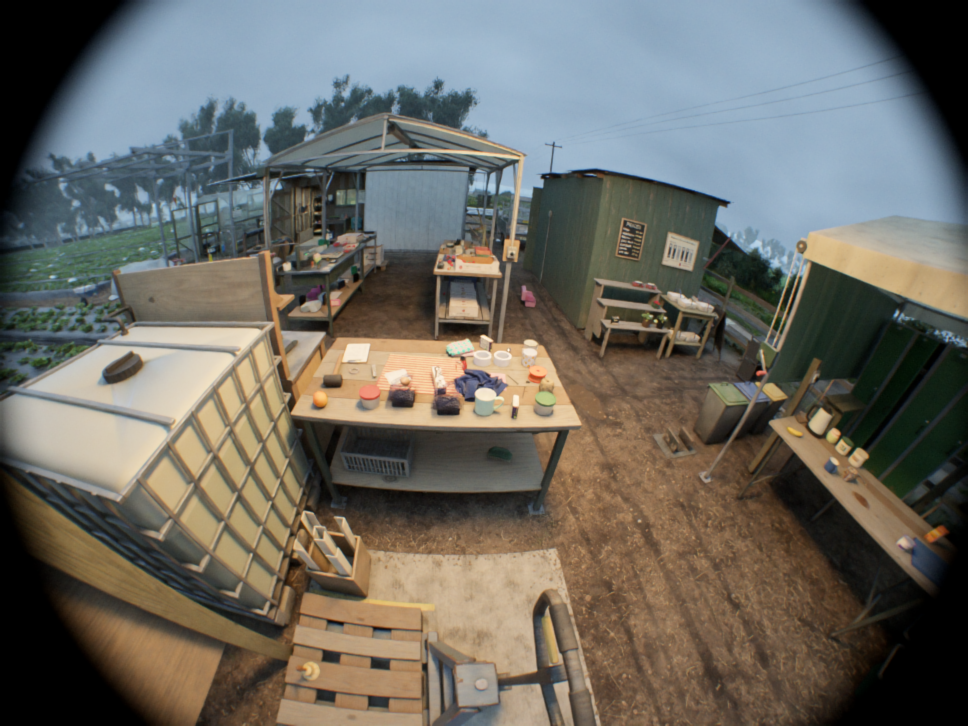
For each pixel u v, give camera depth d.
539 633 0.440
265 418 1.137
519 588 1.362
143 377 0.680
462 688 0.618
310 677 0.664
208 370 0.808
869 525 0.755
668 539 1.617
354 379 1.583
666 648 0.960
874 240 0.886
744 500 1.829
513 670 0.931
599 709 0.735
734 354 4.496
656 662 0.902
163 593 0.356
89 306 2.858
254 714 0.527
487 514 1.815
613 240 3.828
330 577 1.042
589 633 1.105
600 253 3.902
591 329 4.078
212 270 1.071
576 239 4.409
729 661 0.812
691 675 0.801
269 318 1.239
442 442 1.999
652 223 3.727
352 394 1.473
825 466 1.158
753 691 0.654
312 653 0.776
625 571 1.440
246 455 0.919
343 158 3.854
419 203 7.206
